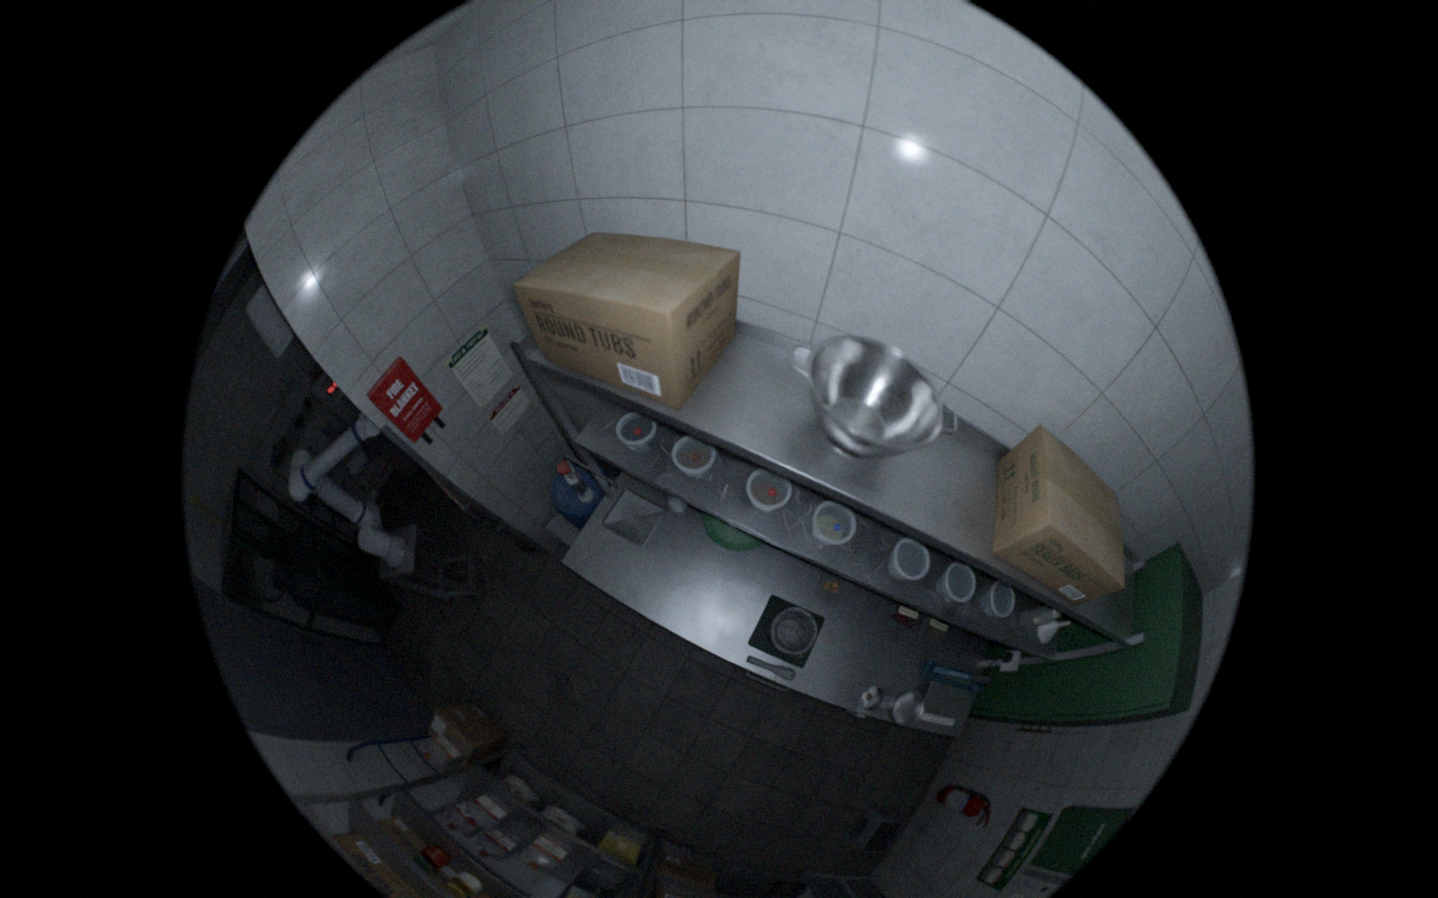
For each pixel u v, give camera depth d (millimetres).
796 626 1125
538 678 1720
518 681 1690
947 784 1167
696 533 1324
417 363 777
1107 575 279
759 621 1157
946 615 733
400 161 281
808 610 1176
